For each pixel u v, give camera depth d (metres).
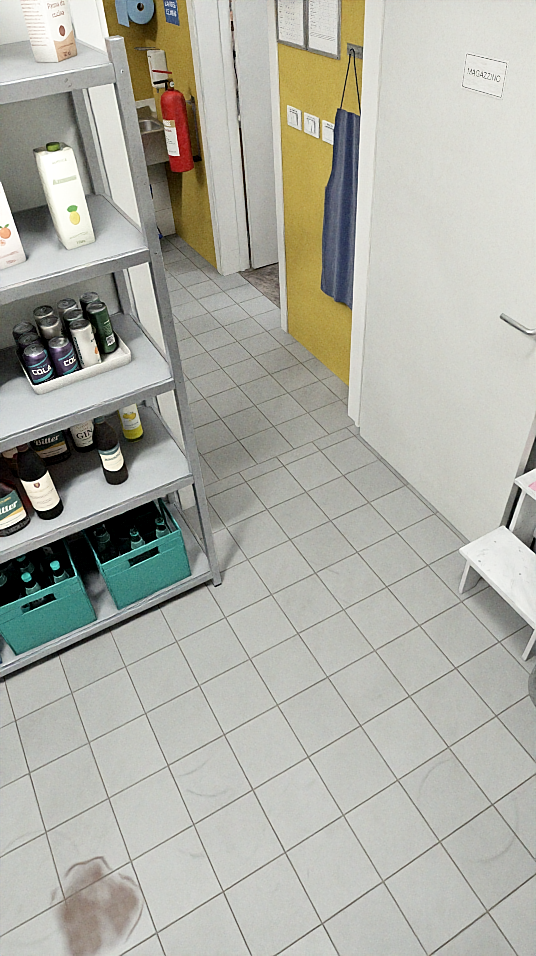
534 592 2.051
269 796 1.878
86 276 1.430
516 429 2.029
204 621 2.331
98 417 1.819
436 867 1.718
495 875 1.695
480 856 1.731
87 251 1.469
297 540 2.585
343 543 2.561
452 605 2.323
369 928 1.625
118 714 2.088
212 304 4.012
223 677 2.165
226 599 2.396
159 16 3.619
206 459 2.966
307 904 1.672
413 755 1.941
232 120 3.663
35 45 1.226
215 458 2.968
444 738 1.974
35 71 1.184
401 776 1.898
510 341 1.904
